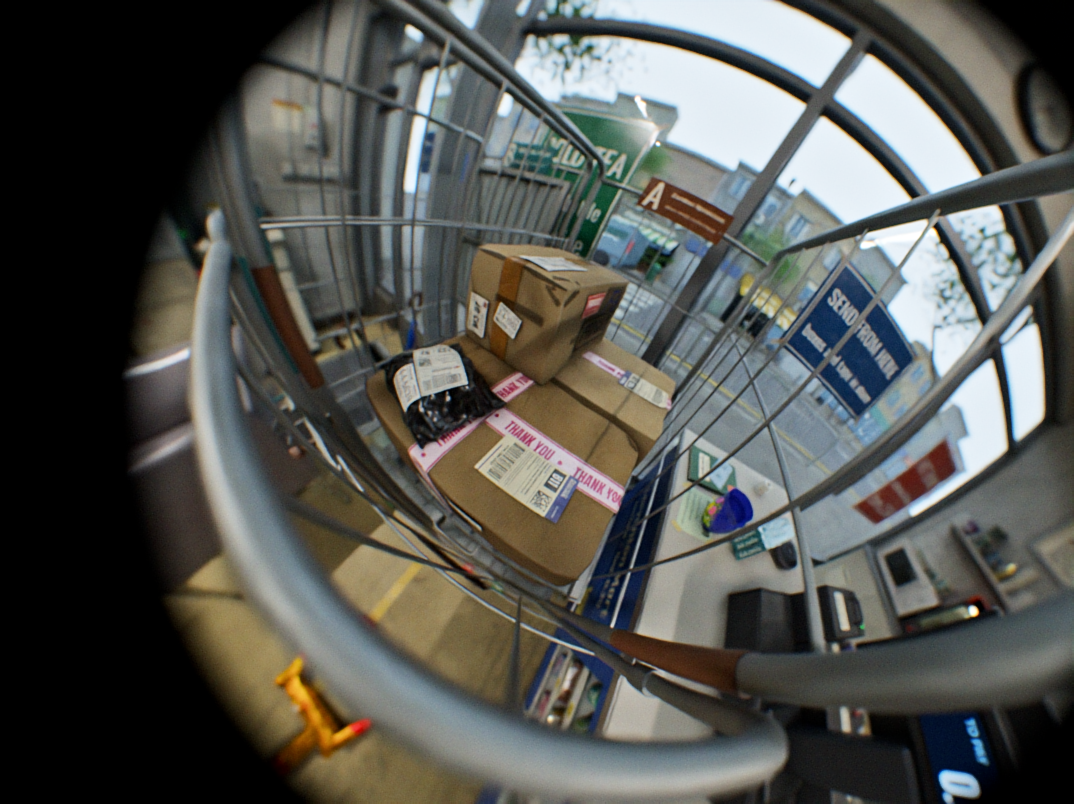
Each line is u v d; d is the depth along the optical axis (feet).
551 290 0.927
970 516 1.589
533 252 1.101
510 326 1.048
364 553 1.296
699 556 1.449
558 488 0.872
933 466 2.103
